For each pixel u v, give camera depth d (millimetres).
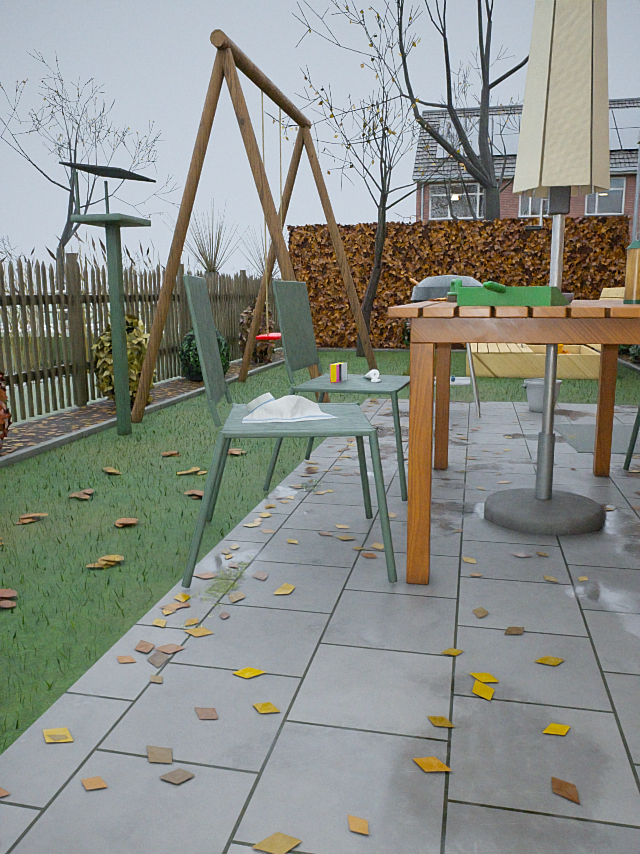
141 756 1200
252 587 1891
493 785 1122
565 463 3231
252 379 6508
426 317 1700
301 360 2895
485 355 6493
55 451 3560
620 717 1299
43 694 1389
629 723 1281
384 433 3955
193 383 6151
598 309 1611
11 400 4201
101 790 1117
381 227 8133
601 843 1001
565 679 1429
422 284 4381
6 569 2026
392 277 9822
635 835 1016
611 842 1003
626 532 2299
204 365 1841
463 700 1358
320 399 3189
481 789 1114
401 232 9687
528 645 1568
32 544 2229
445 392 3081
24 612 1750
